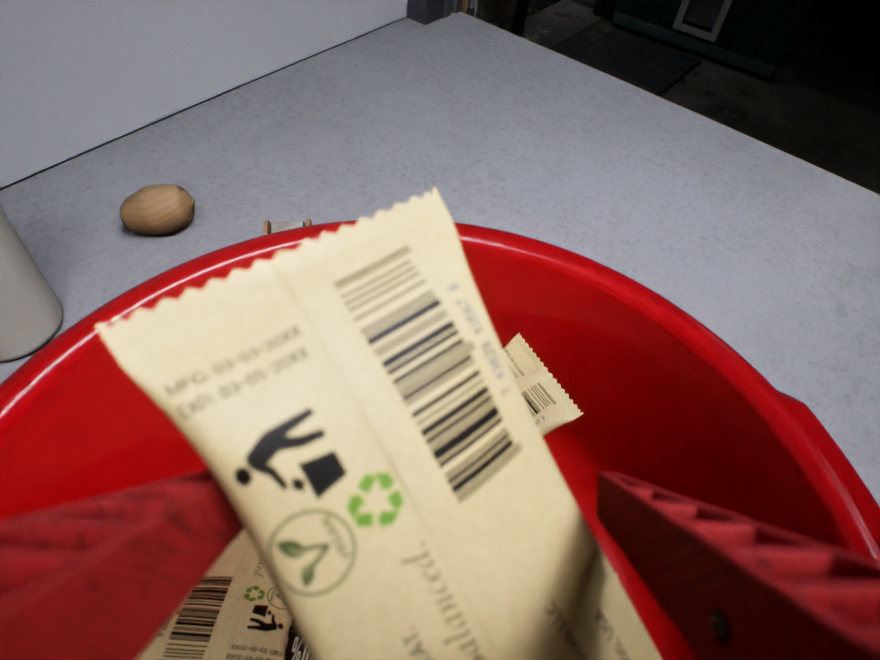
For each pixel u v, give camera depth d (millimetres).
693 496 303
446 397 94
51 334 407
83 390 257
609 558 343
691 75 2744
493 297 335
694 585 69
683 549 73
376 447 87
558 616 97
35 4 458
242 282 89
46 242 476
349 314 91
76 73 512
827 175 631
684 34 2876
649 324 293
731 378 268
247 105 631
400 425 89
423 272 98
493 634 89
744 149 651
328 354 88
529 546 97
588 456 367
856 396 437
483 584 90
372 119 631
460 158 596
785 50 2662
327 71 692
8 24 451
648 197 578
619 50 2843
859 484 236
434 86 687
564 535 103
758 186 606
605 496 106
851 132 2520
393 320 94
